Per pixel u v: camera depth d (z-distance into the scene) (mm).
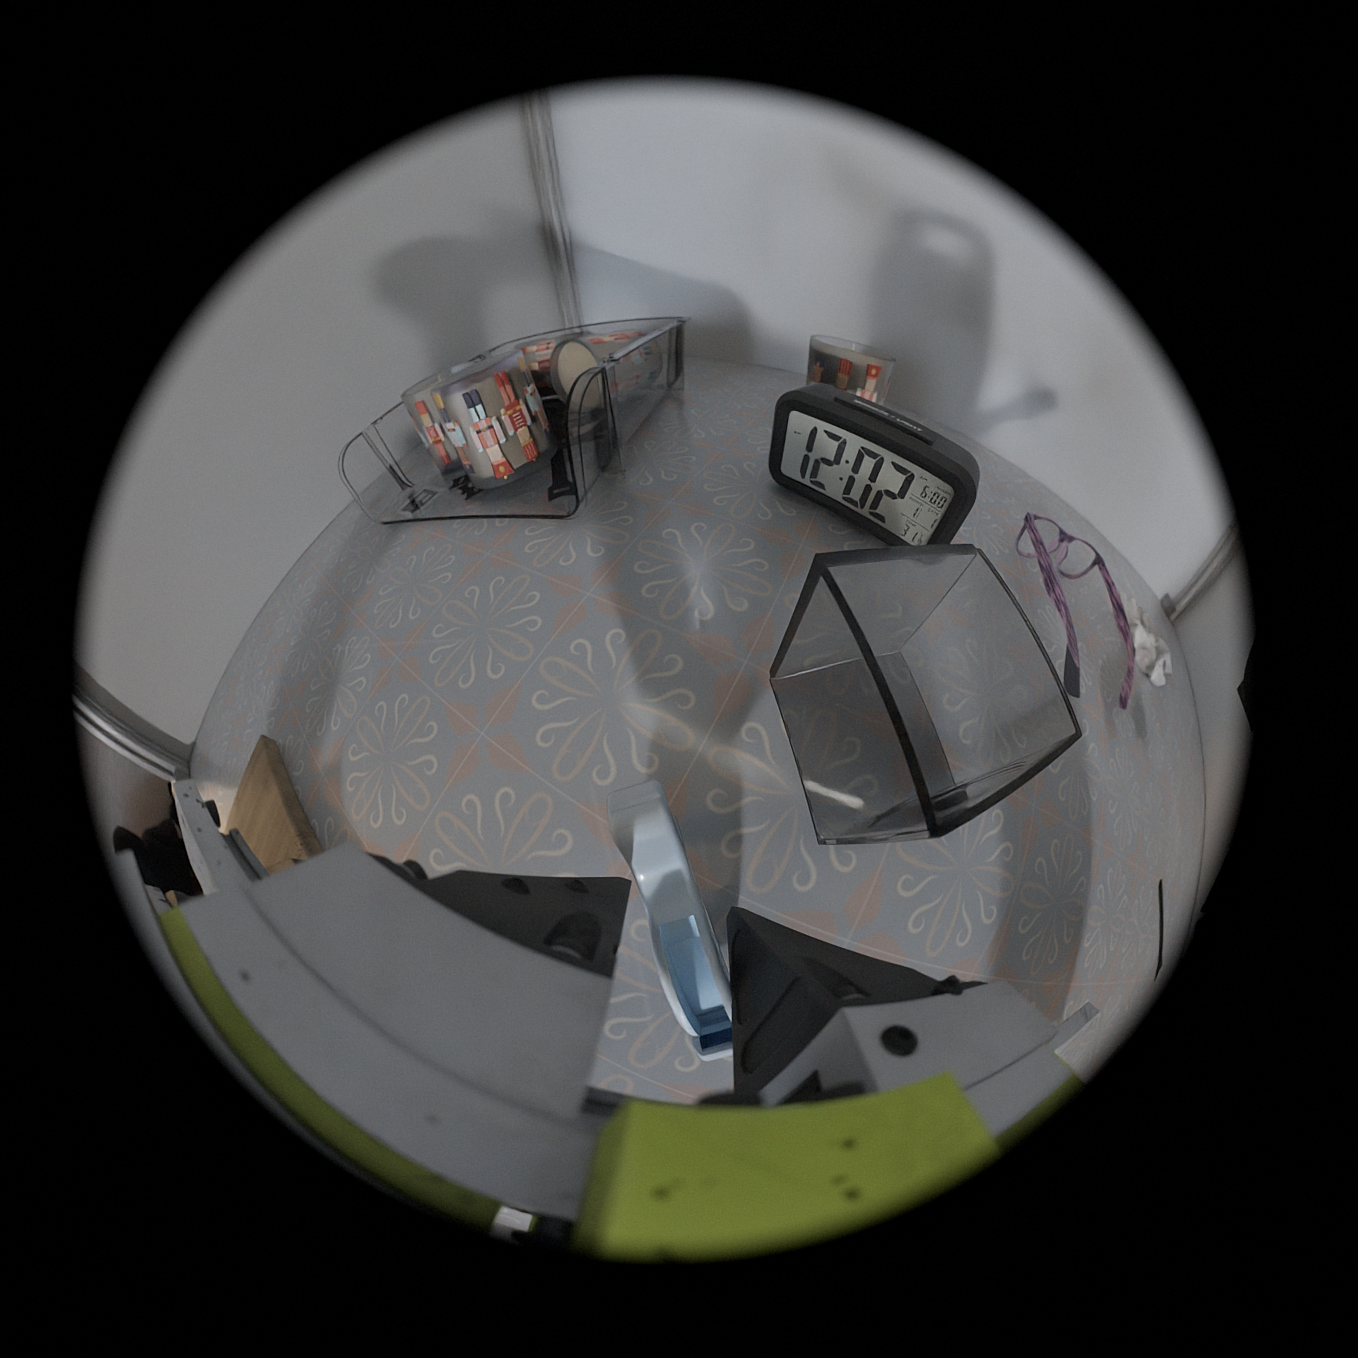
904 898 103
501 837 129
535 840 128
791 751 139
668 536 205
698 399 321
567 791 138
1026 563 186
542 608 185
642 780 138
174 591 106
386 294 165
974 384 240
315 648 193
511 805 135
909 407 334
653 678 160
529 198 166
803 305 286
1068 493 238
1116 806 86
